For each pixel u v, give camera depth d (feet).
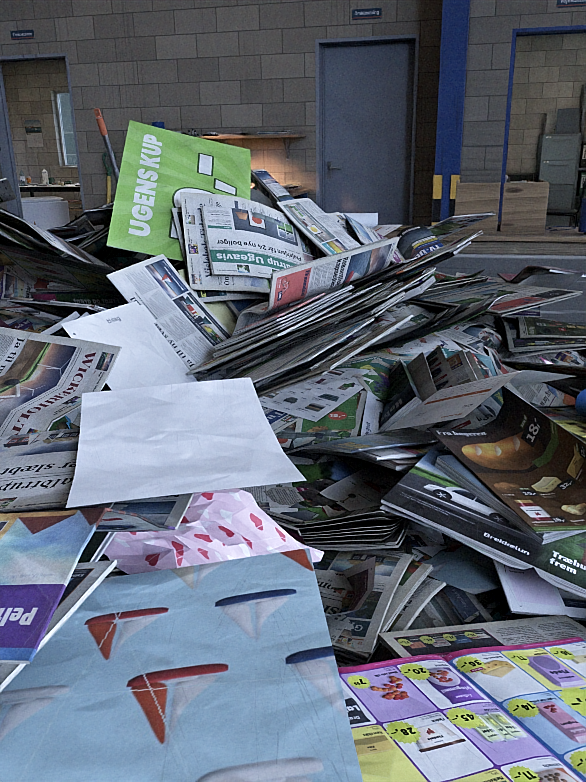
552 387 5.715
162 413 2.672
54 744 1.254
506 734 1.995
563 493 3.303
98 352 3.369
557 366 4.978
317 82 20.187
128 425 2.589
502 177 19.880
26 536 1.532
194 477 2.140
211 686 1.377
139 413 2.669
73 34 21.358
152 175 6.018
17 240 5.578
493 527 3.073
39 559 1.452
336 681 1.347
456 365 5.099
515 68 31.558
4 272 6.410
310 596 1.737
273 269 5.781
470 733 1.983
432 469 3.493
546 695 2.239
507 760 1.882
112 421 2.614
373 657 2.574
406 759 1.849
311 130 20.670
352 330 4.030
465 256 9.134
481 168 19.936
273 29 19.999
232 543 2.657
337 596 2.807
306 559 1.980
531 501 3.211
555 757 1.945
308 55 20.011
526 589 3.042
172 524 2.051
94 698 1.383
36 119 37.583
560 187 30.943
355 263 5.301
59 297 6.138
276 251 5.909
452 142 18.377
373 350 5.577
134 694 1.381
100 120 10.146
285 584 1.827
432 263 5.390
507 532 3.057
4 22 21.729
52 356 3.491
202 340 5.158
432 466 3.526
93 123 22.133
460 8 17.325
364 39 19.532
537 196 8.944
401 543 3.341
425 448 3.922
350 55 20.248
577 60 30.899
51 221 30.440
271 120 20.841
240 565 2.000
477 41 18.912
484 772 1.828
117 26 20.977
